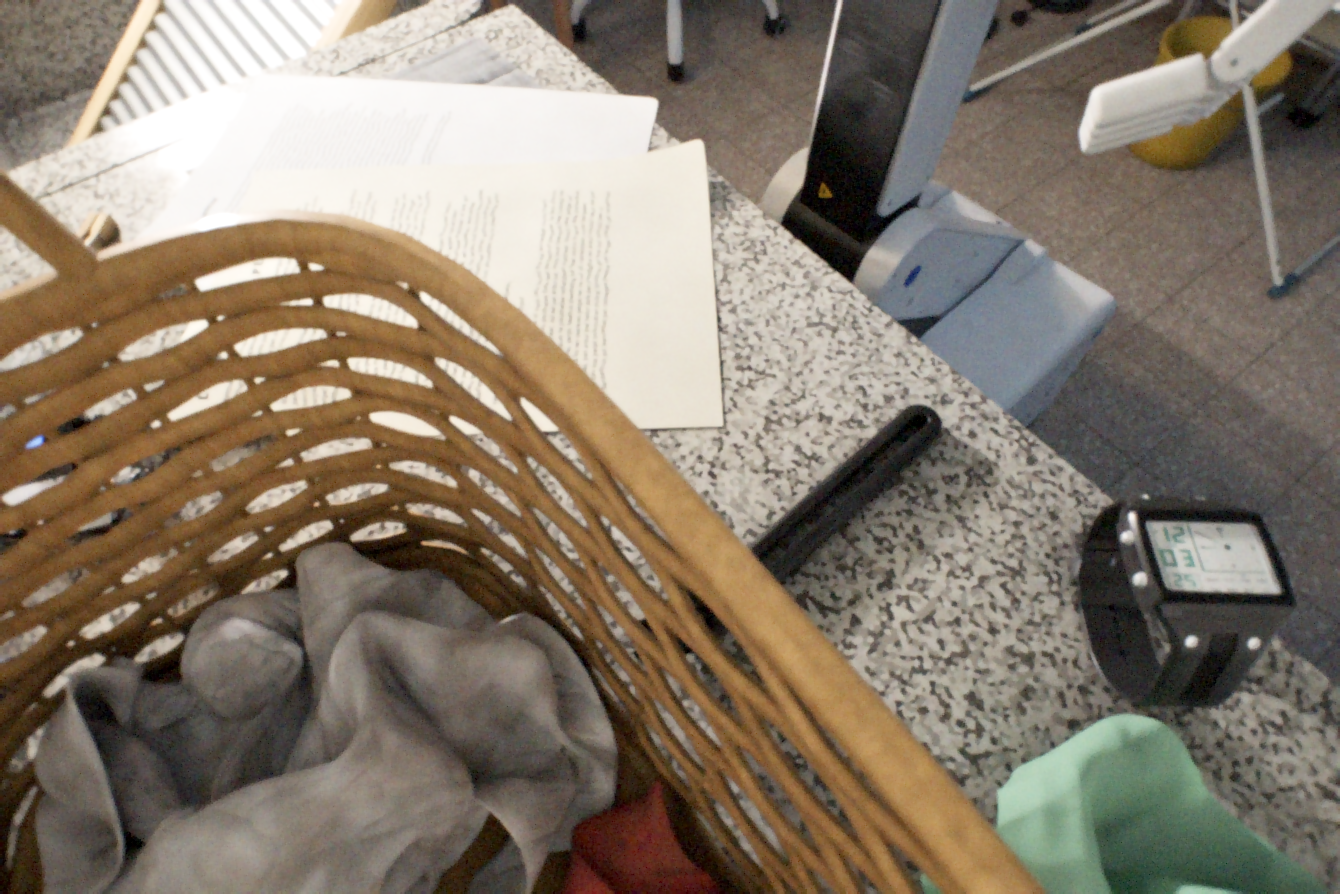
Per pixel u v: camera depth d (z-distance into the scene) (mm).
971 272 1037
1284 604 259
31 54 919
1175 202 1718
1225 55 217
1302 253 1631
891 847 166
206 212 474
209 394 391
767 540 342
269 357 257
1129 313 1555
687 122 1893
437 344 242
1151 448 1392
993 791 299
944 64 681
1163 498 292
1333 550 1284
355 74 547
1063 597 339
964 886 138
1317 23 1839
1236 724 310
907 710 315
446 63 550
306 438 289
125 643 299
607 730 280
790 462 376
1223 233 1666
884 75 695
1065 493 365
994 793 298
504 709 291
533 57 553
